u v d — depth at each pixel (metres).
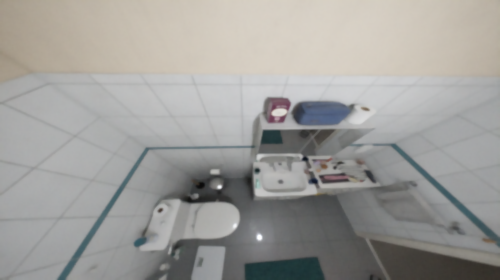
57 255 0.572
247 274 1.360
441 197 0.921
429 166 0.977
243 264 1.418
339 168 1.432
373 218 1.412
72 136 0.629
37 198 0.520
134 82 0.565
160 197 1.276
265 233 1.617
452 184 0.871
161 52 0.468
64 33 0.411
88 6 0.360
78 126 0.653
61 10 0.366
